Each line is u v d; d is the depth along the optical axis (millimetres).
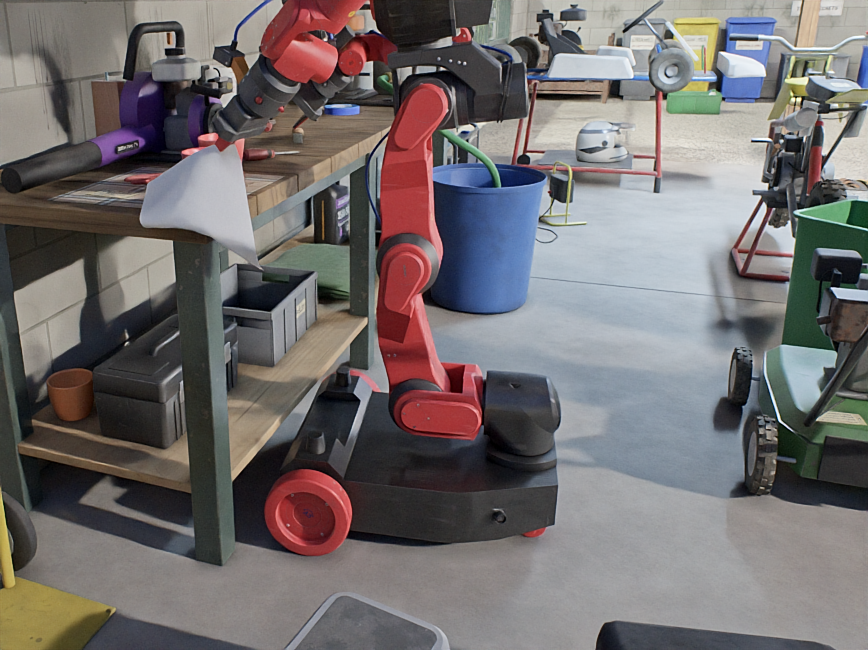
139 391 1894
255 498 2070
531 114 5848
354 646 1293
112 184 1859
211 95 2034
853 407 2031
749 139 6963
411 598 1713
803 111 2997
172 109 2188
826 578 1745
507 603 1693
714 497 2033
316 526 1834
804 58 3660
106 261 2395
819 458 1948
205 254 1592
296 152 2188
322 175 2086
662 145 6774
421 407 1867
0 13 1899
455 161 4214
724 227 4368
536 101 9792
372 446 1970
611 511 1987
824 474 1945
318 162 2065
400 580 1767
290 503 1831
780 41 3660
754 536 1884
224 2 2902
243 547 1885
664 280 3580
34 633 1630
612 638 1314
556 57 4906
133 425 1937
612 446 2273
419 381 1890
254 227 1826
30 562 1849
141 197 1726
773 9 9338
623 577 1761
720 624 1624
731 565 1791
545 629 1621
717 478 2112
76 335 2297
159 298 2696
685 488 2073
